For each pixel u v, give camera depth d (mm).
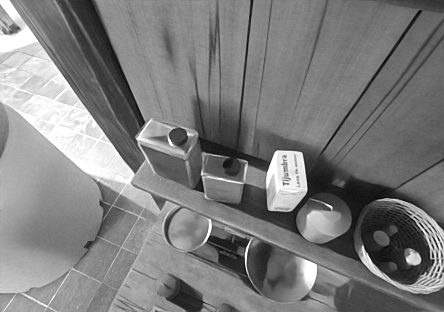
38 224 1273
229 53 414
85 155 2193
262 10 334
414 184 496
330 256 525
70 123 2382
